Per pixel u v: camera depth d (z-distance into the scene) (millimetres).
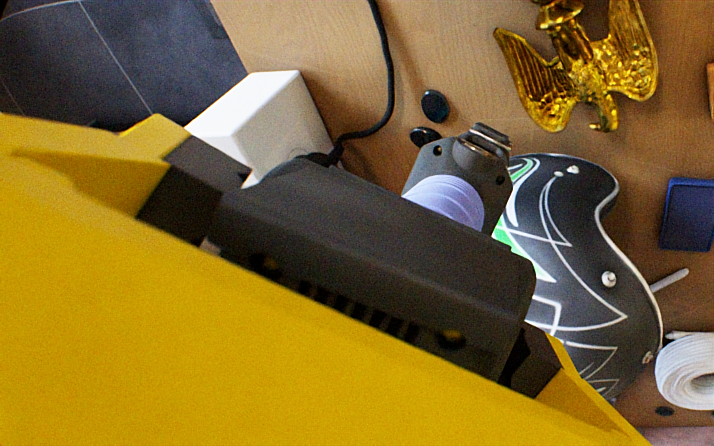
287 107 492
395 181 610
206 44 1450
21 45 1442
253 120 444
